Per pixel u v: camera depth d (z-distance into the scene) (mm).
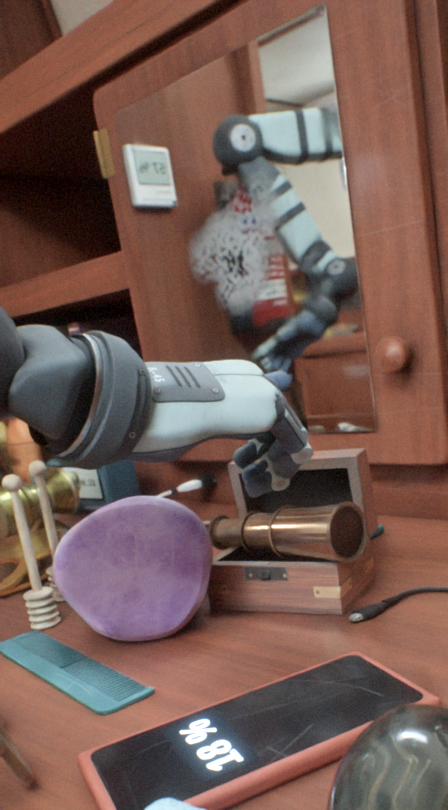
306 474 533
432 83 543
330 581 466
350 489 523
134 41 708
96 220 1203
